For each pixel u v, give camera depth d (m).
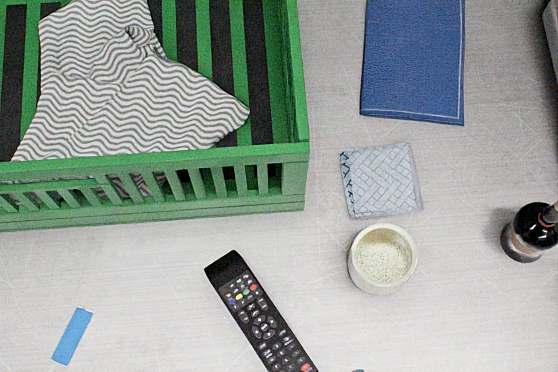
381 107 1.017
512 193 0.988
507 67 1.054
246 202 0.918
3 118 1.002
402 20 1.067
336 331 0.921
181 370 0.902
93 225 0.959
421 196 0.985
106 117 0.980
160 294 0.934
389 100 1.021
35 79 1.024
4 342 0.911
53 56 1.030
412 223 0.971
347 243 0.961
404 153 0.992
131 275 0.942
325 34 1.069
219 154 0.770
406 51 1.050
